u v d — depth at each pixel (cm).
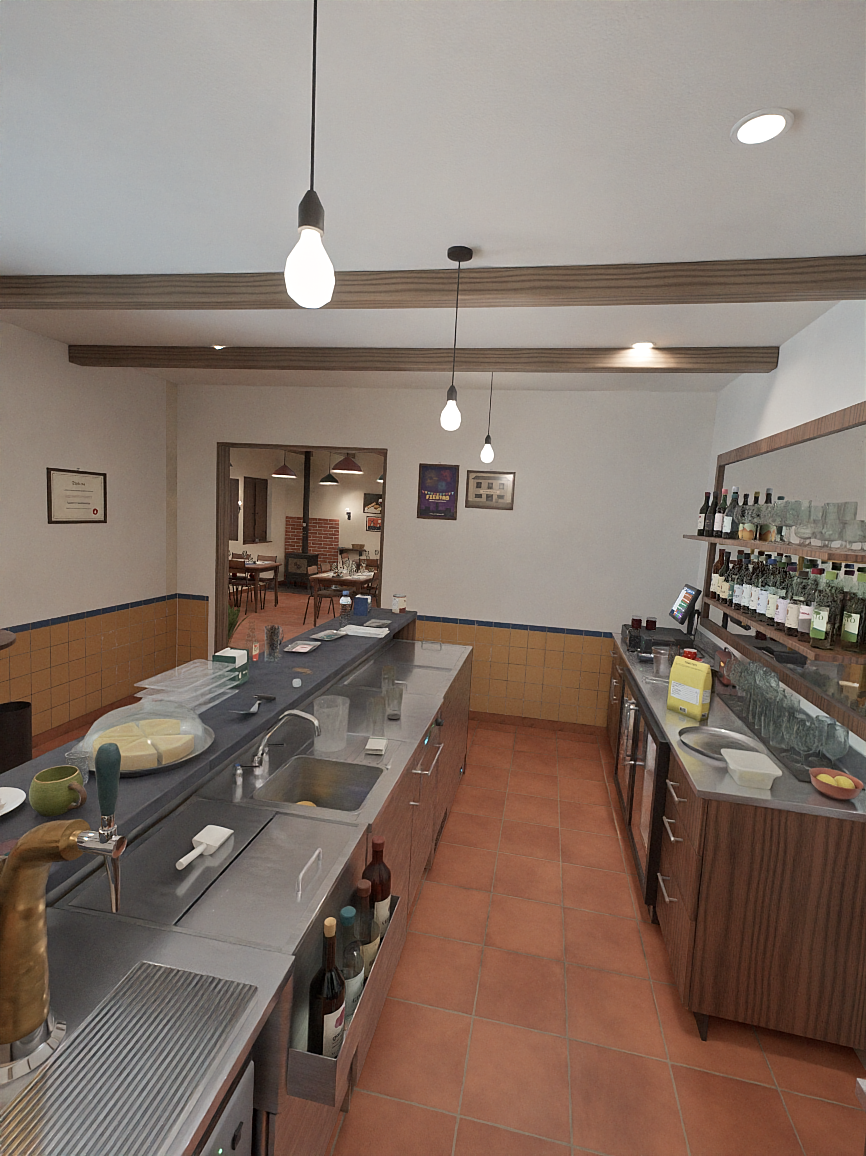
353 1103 171.1
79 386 405.5
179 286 256.5
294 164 169.3
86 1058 87.6
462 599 476.2
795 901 188.0
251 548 1094.4
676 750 221.7
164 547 505.5
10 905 85.3
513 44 122.7
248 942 114.1
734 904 191.8
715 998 196.0
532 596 464.8
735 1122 172.9
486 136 152.0
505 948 233.3
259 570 890.8
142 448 470.2
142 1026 95.2
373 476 1176.4
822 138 147.3
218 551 513.9
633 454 439.6
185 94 143.7
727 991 195.0
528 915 252.9
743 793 189.4
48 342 379.4
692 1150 164.6
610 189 172.9
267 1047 114.6
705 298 221.4
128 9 120.5
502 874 280.2
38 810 118.4
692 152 154.5
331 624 324.4
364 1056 173.9
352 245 218.5
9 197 200.4
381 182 175.7
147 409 472.8
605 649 457.4
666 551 441.7
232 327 330.9
